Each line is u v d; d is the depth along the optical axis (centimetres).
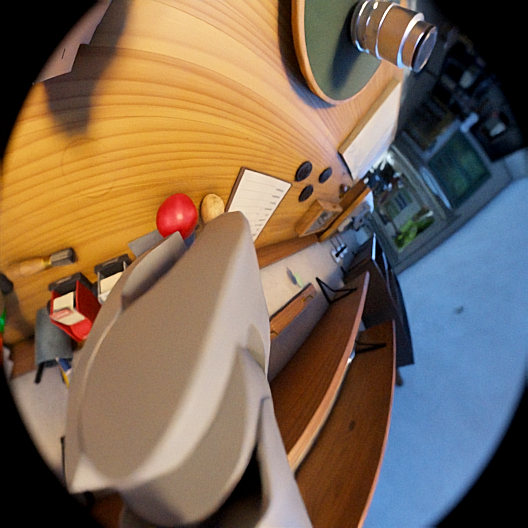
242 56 6.4
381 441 14.1
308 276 63.1
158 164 10.8
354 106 16.1
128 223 12.8
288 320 43.4
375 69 7.7
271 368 34.7
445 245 139.7
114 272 14.5
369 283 66.2
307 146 21.9
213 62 5.9
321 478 14.5
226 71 7.1
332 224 75.4
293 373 29.7
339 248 100.7
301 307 49.0
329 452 20.4
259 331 6.0
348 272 82.9
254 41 5.4
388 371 30.4
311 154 24.4
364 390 32.3
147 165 9.9
